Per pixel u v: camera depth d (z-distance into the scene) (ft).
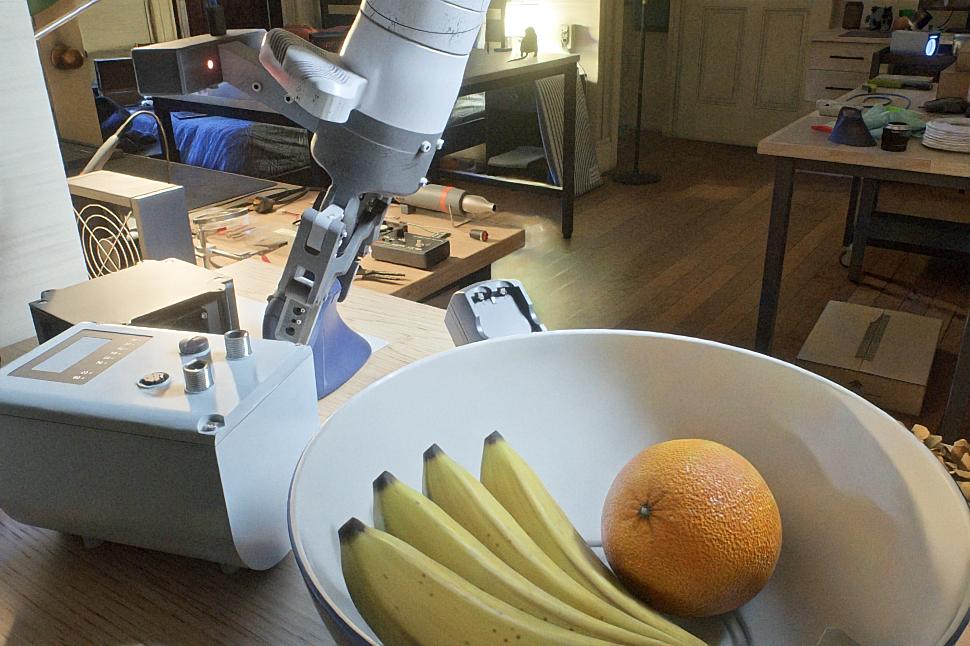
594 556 1.201
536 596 1.045
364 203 1.750
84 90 7.250
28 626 1.278
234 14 17.357
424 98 1.616
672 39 17.929
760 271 10.952
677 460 1.148
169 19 15.432
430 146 1.689
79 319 1.897
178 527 1.259
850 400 1.215
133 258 3.063
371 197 1.797
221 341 1.417
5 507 1.359
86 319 1.896
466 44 1.618
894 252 11.520
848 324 8.601
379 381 1.281
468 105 15.080
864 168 6.636
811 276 10.754
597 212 13.521
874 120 6.911
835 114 7.758
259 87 1.707
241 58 1.698
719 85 17.523
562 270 11.126
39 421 1.245
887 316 8.766
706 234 12.390
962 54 7.997
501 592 1.048
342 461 1.194
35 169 2.241
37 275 2.309
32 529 1.495
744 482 1.133
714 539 1.088
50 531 1.489
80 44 7.136
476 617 0.980
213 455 1.176
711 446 1.184
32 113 2.203
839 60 14.508
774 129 17.120
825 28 15.910
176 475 1.213
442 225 4.516
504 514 1.183
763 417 1.336
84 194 3.089
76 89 7.190
